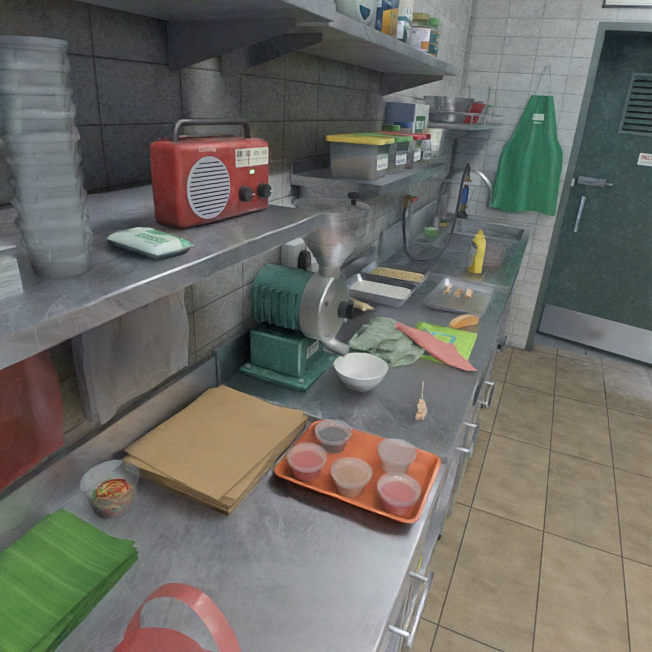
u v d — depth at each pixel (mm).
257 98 1151
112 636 656
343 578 764
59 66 691
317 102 1422
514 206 3173
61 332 447
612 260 3338
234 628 679
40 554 739
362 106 1729
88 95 746
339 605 721
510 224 3286
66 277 529
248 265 1279
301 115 1356
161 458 947
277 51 946
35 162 693
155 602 707
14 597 671
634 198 3147
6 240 649
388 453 1044
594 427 2689
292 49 932
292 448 1011
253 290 1228
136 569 756
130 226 747
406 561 799
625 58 2944
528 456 2434
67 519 805
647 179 3071
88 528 791
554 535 1972
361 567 784
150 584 734
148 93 853
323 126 1491
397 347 1389
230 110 1070
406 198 2380
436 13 2290
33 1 635
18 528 778
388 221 2306
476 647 1533
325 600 727
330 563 788
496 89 3033
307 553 804
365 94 1730
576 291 3544
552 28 2793
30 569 714
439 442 1078
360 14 1063
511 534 1970
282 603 719
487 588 1735
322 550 811
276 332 1269
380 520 878
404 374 1347
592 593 1727
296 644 663
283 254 1423
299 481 923
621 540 1958
